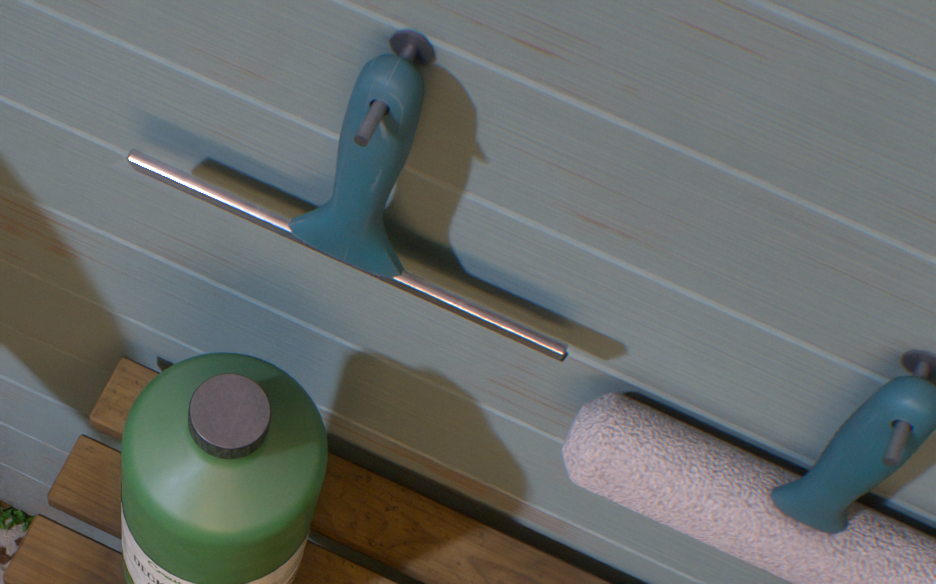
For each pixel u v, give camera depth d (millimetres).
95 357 1357
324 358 1175
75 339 1344
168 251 1140
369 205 889
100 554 1227
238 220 1061
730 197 824
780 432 990
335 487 1246
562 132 839
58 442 1572
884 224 789
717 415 1006
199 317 1207
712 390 984
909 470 963
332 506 1242
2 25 986
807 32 706
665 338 959
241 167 1005
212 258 1121
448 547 1235
